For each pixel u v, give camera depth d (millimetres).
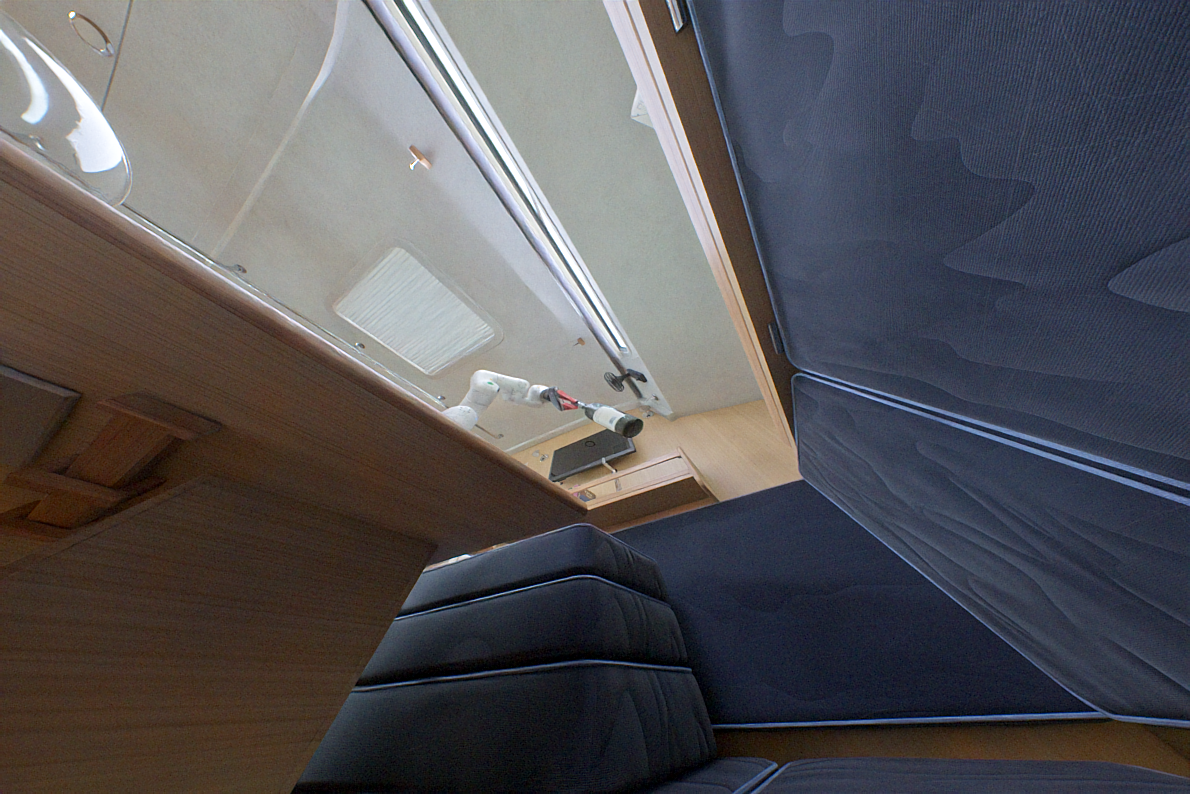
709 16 197
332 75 770
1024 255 141
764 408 1059
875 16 131
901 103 143
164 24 714
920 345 223
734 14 182
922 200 161
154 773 178
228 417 231
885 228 188
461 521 374
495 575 457
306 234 1057
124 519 225
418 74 745
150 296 164
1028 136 117
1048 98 107
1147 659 209
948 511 302
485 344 1382
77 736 167
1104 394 151
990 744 331
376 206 993
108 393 209
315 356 197
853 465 422
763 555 572
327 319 1303
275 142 861
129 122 840
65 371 195
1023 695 317
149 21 711
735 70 206
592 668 278
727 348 958
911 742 357
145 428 208
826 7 143
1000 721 316
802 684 404
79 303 165
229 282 177
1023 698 316
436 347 1410
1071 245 126
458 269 1147
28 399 202
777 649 446
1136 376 137
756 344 431
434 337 1363
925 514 335
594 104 562
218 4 691
